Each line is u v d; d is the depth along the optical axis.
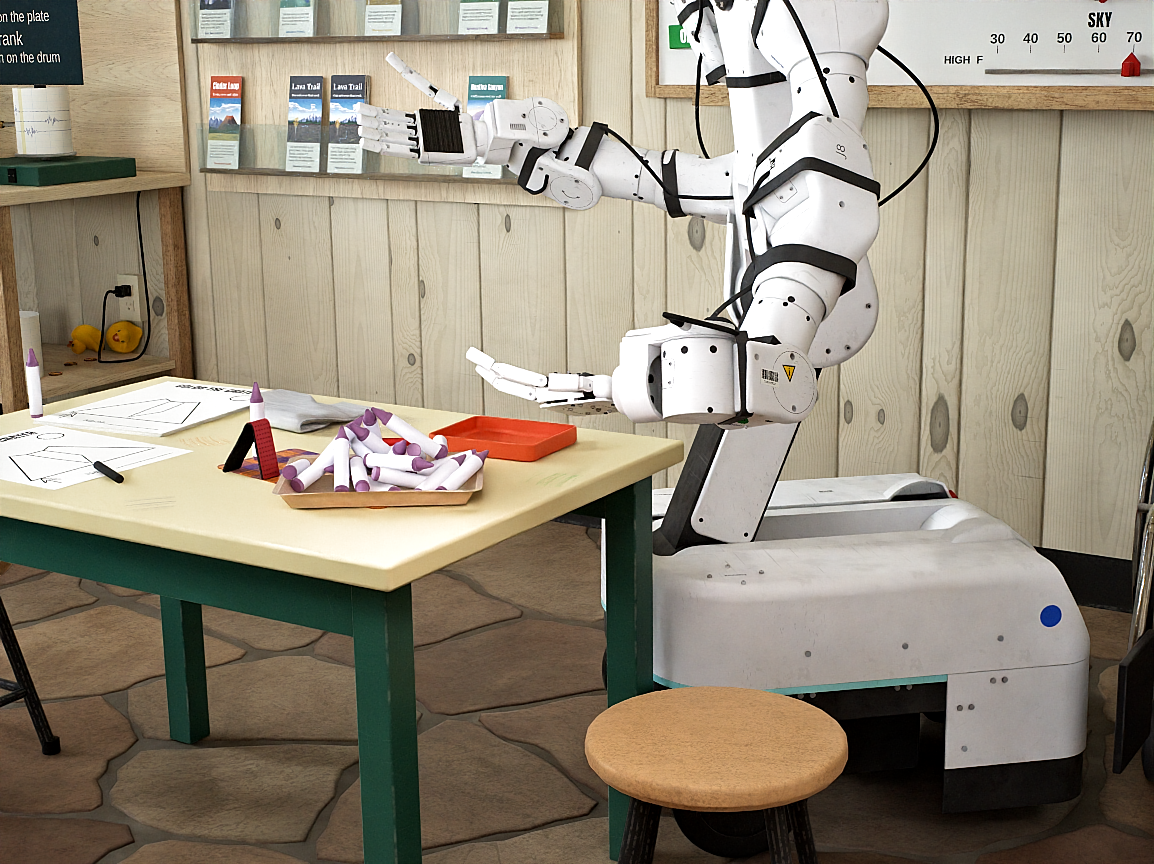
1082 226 3.082
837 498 2.555
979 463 3.275
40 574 3.511
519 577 3.435
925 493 2.589
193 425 2.268
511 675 2.911
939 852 2.263
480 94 3.667
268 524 1.807
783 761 1.756
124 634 3.141
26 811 2.426
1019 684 2.248
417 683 2.882
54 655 3.039
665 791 1.711
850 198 1.854
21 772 2.555
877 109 3.241
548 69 3.583
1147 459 2.526
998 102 2.999
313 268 4.059
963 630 2.217
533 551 3.607
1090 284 3.095
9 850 2.309
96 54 4.266
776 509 2.511
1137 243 3.036
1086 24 2.984
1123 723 2.180
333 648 3.053
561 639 3.080
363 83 3.819
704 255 3.499
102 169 4.015
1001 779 2.276
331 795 2.462
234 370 4.261
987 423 3.251
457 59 3.699
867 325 2.259
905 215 3.254
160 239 4.306
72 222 4.462
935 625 2.208
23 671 2.581
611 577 2.162
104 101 4.284
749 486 2.337
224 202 4.167
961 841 2.293
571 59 3.549
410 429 1.945
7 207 3.771
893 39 3.172
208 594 1.856
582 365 3.711
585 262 3.654
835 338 2.255
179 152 4.184
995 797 2.280
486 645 3.056
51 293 4.559
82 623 3.204
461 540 1.758
